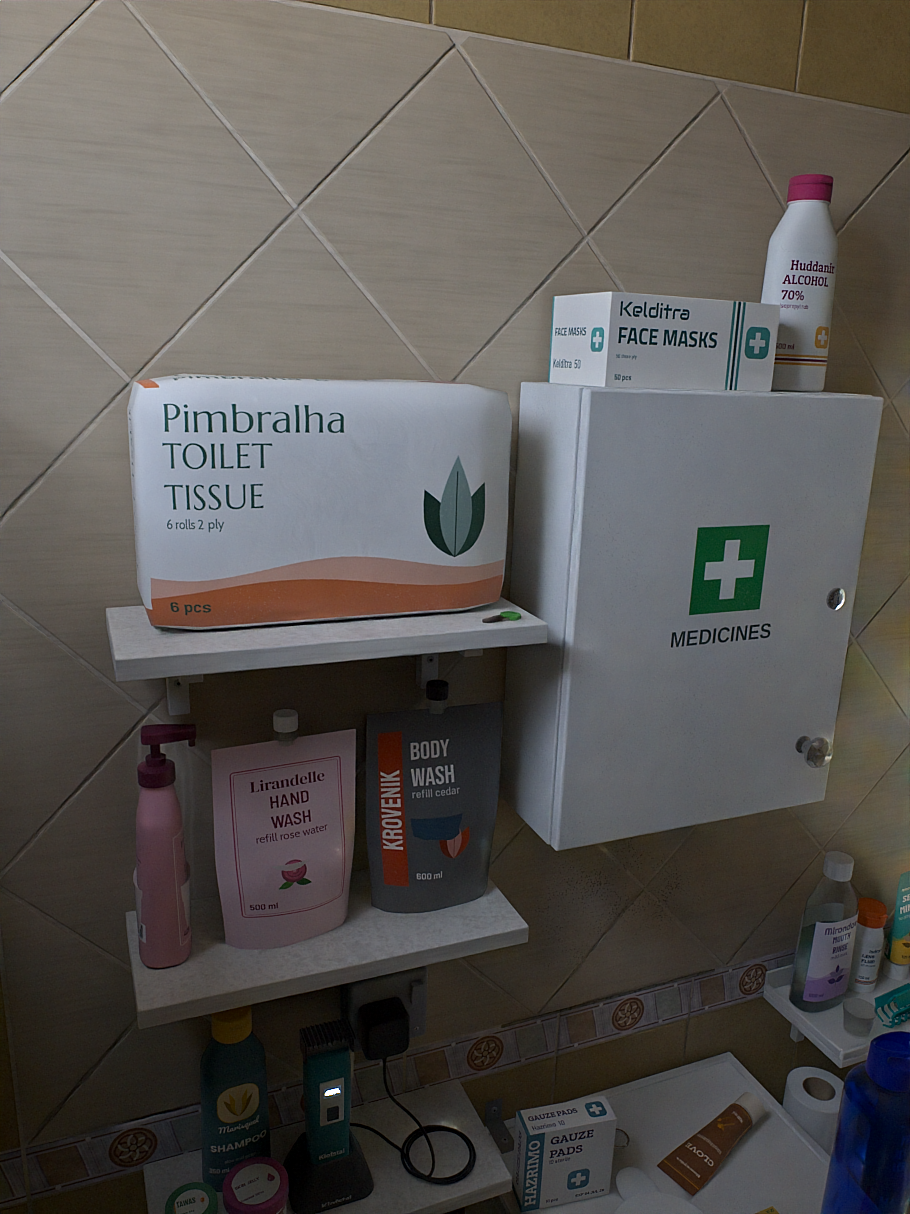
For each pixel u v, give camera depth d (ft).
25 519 2.508
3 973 2.802
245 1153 3.032
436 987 3.441
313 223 2.602
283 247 2.588
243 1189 2.881
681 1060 4.061
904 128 3.288
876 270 3.396
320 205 2.597
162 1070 3.088
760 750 3.176
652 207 2.988
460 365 2.873
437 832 2.880
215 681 2.825
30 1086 2.921
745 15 2.945
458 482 2.566
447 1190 3.085
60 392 2.463
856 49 3.132
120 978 2.947
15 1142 2.948
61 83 2.288
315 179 2.574
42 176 2.323
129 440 2.424
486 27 2.648
